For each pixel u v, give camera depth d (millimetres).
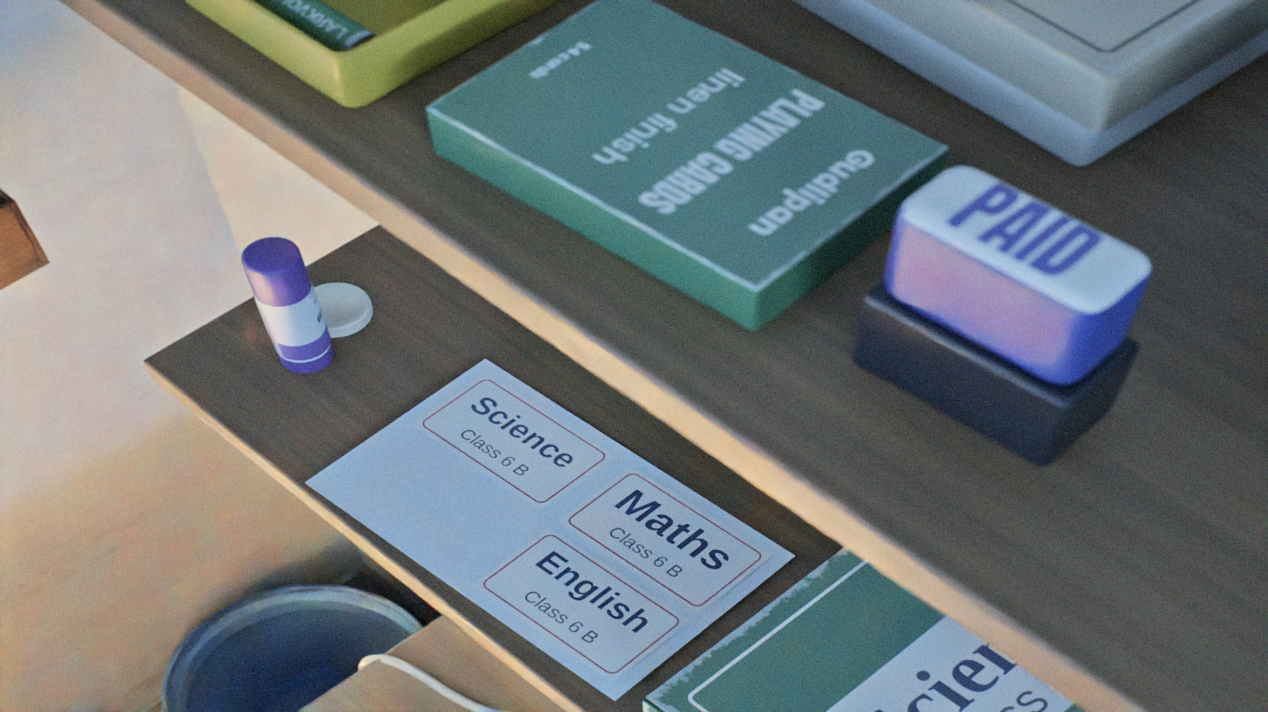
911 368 373
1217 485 368
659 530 716
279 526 1749
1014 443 369
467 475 735
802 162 401
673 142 405
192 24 459
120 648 1713
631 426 750
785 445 376
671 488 729
